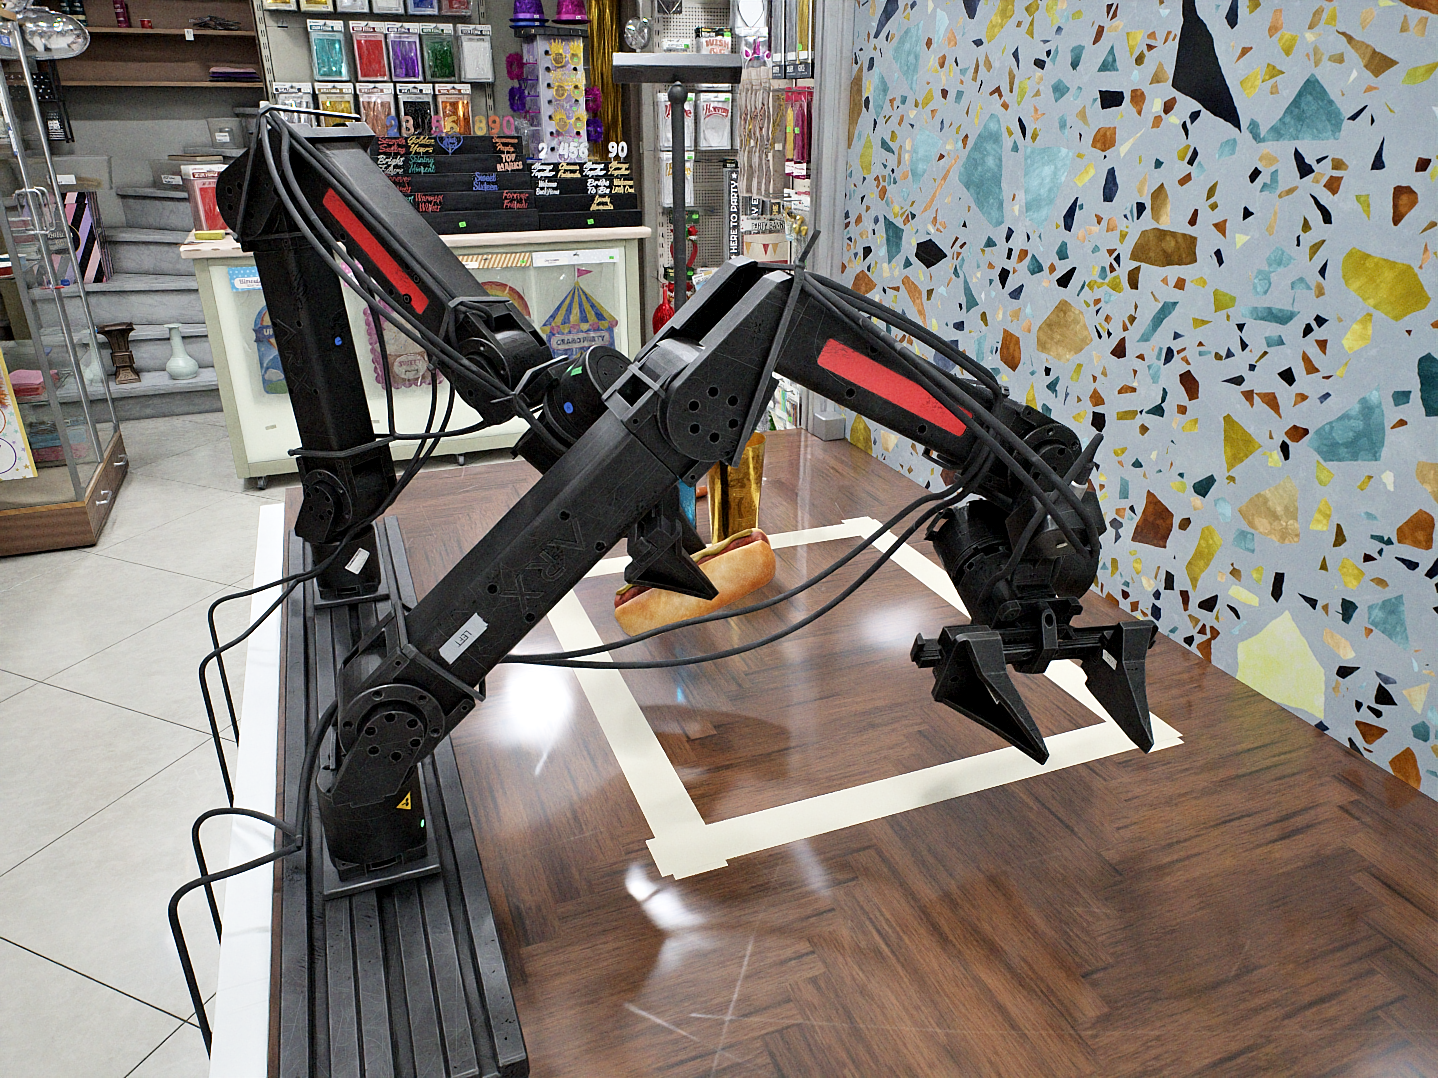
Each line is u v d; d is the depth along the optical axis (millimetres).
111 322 4932
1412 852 706
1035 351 1117
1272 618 873
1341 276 768
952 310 1254
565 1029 569
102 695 2465
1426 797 762
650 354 607
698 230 4979
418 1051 510
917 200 1291
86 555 3227
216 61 5273
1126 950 624
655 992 593
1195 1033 568
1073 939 632
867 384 609
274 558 1164
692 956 618
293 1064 503
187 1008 1614
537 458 793
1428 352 716
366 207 754
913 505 681
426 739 594
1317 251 784
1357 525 786
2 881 1876
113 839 1983
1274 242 818
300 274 843
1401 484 748
